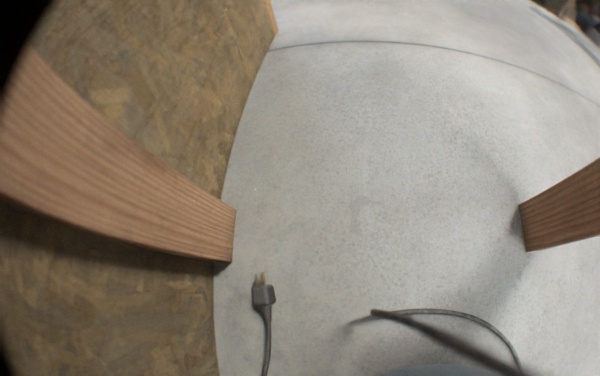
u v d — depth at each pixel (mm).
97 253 98
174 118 197
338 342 281
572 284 295
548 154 368
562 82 462
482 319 283
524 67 457
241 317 286
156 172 152
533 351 268
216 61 254
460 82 410
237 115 363
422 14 513
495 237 320
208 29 202
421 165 350
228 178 344
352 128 368
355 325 288
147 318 151
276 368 268
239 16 269
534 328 279
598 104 462
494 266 308
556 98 429
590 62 603
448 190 339
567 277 300
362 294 299
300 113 378
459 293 299
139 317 139
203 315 258
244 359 269
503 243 317
